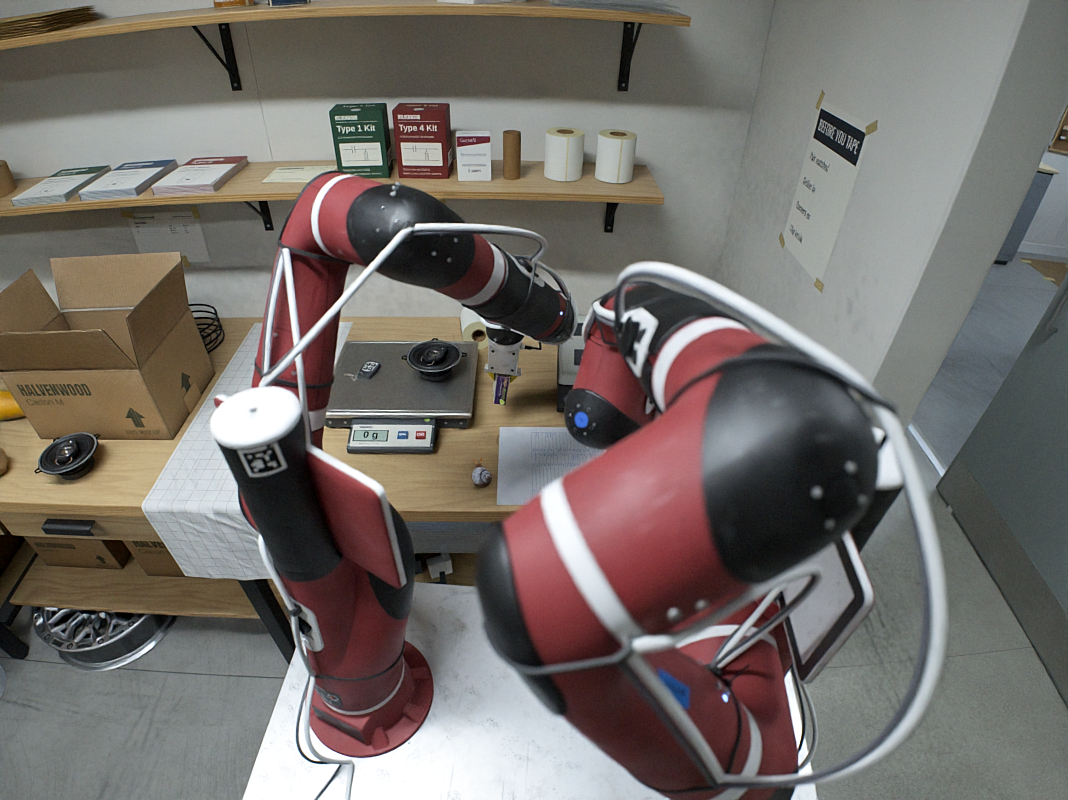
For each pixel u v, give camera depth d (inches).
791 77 44.34
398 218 23.54
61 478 45.62
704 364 13.44
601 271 63.94
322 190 25.82
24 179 52.40
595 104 52.16
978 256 29.06
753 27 47.66
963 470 90.82
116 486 45.34
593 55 49.26
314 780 31.92
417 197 24.11
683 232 61.06
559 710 12.56
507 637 11.66
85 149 51.65
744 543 10.33
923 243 29.79
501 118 52.77
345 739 33.52
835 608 19.58
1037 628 73.66
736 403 10.82
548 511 11.74
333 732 33.78
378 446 48.97
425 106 47.49
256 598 56.43
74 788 56.60
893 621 77.97
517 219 59.60
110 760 59.49
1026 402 77.43
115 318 52.16
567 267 63.49
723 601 25.36
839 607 19.31
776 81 47.16
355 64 48.89
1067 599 68.91
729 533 10.30
